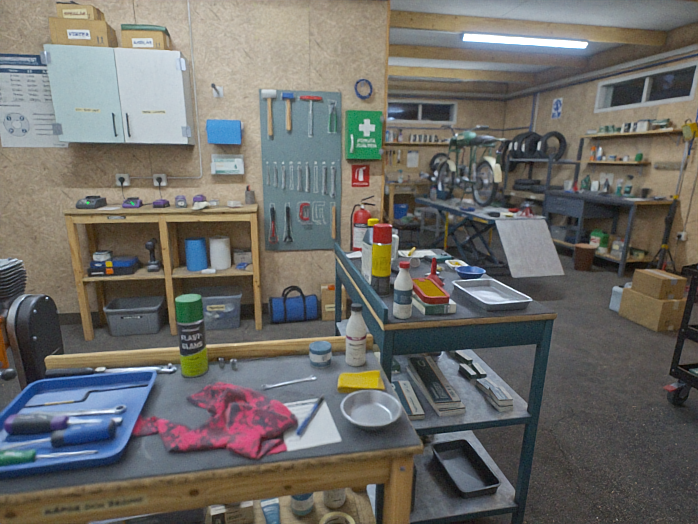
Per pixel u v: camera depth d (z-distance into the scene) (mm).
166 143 2757
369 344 1148
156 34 2612
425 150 7718
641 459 1826
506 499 1433
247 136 3088
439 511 1381
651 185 4860
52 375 956
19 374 1222
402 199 7882
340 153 3228
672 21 4283
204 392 927
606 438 1962
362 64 3104
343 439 783
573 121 6065
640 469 1767
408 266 1137
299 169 3182
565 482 1692
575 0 3747
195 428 774
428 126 7613
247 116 3053
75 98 2581
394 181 7583
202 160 3075
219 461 723
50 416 794
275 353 1104
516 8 3961
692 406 2225
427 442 1716
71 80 2552
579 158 5934
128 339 2963
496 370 2582
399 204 7590
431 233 7277
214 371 1026
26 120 2806
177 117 2711
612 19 4242
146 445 761
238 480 736
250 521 1116
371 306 1260
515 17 4212
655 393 2346
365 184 3340
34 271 3063
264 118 3063
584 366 2644
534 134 6566
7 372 954
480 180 4797
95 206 2773
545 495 1625
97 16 2588
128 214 2773
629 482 1695
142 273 2965
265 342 1099
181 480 698
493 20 4231
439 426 1263
